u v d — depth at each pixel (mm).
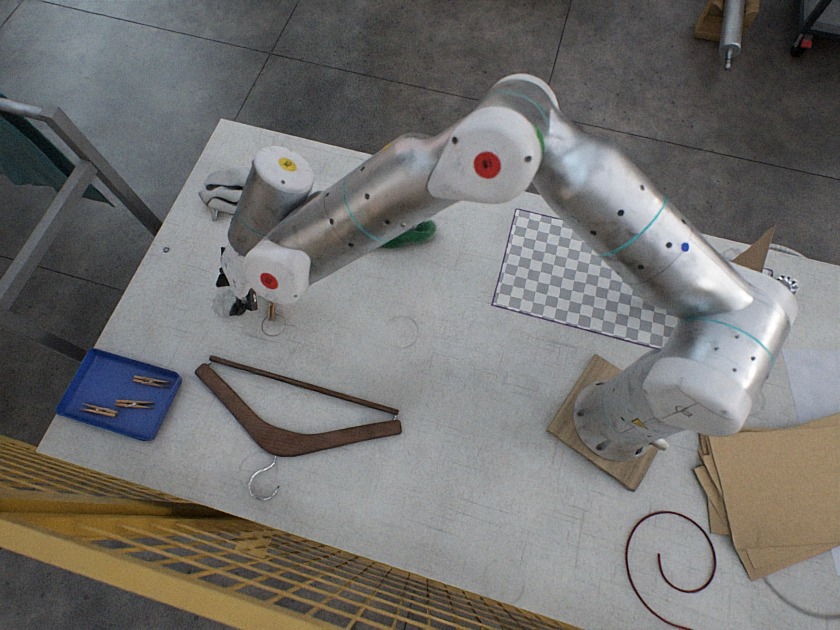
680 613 904
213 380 1043
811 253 2047
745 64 2415
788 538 933
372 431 1005
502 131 521
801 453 981
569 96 2345
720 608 907
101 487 1197
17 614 1587
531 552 939
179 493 976
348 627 610
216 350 1081
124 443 1011
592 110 2315
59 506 709
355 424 1024
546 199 641
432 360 1073
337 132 2270
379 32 2493
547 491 978
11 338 1916
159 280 1141
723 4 2361
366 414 1031
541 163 620
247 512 964
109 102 2331
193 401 1041
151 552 1650
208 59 2428
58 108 1014
